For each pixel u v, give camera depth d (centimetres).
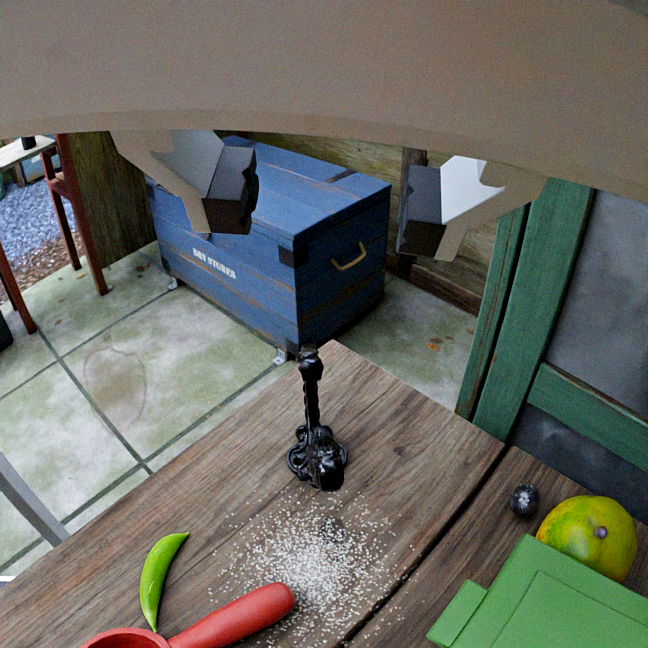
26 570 29.7
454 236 11.0
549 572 21.8
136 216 195.9
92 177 170.3
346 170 164.1
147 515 34.5
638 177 6.8
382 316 186.3
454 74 5.9
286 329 158.9
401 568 31.4
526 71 5.6
